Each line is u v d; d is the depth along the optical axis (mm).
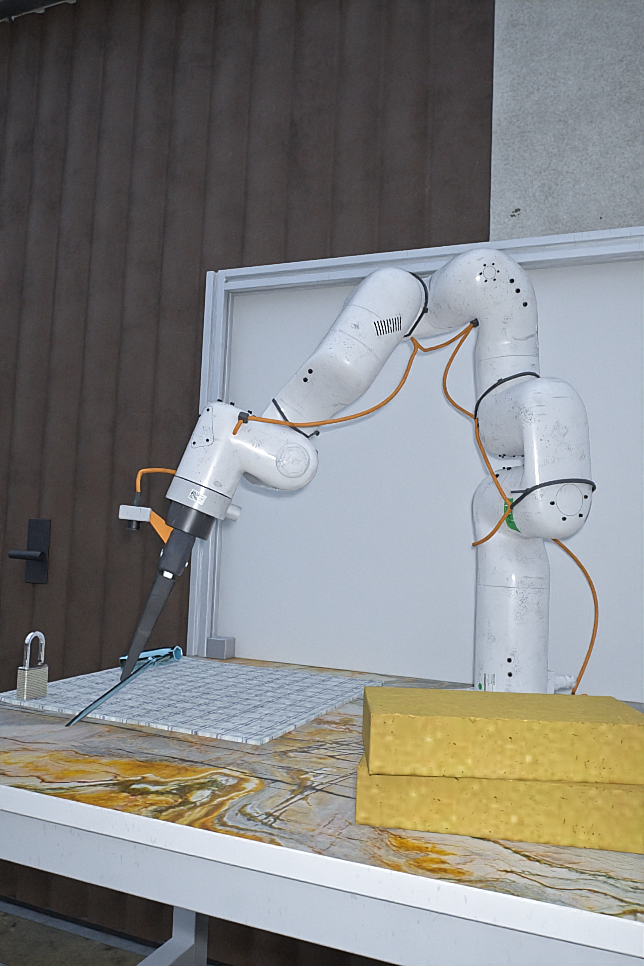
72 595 1914
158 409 1855
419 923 543
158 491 1837
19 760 758
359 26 1723
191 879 616
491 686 1022
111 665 1851
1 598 2005
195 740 860
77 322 1983
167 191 1904
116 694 1059
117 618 1855
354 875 554
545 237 1240
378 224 1680
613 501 1207
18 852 684
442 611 1297
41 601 1951
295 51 1797
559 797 602
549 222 1327
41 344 2024
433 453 1325
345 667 1356
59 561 1940
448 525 1305
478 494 1075
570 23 1339
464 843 598
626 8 1303
